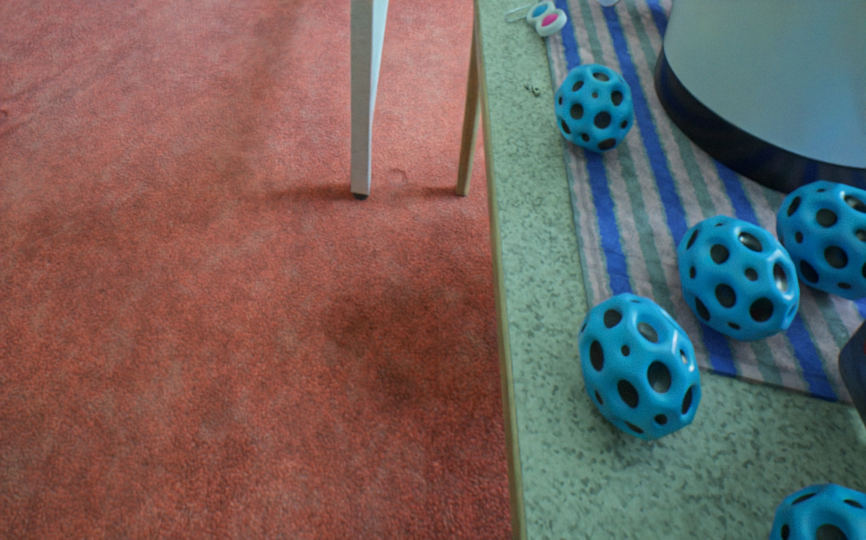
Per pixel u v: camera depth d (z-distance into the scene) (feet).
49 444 3.478
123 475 3.326
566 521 1.005
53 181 5.134
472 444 3.334
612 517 1.005
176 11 7.219
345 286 4.162
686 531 0.983
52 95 6.080
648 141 1.654
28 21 7.257
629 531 0.989
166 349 3.887
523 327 1.275
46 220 4.800
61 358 3.884
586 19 2.137
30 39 6.936
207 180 5.029
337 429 3.441
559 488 1.043
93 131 5.608
